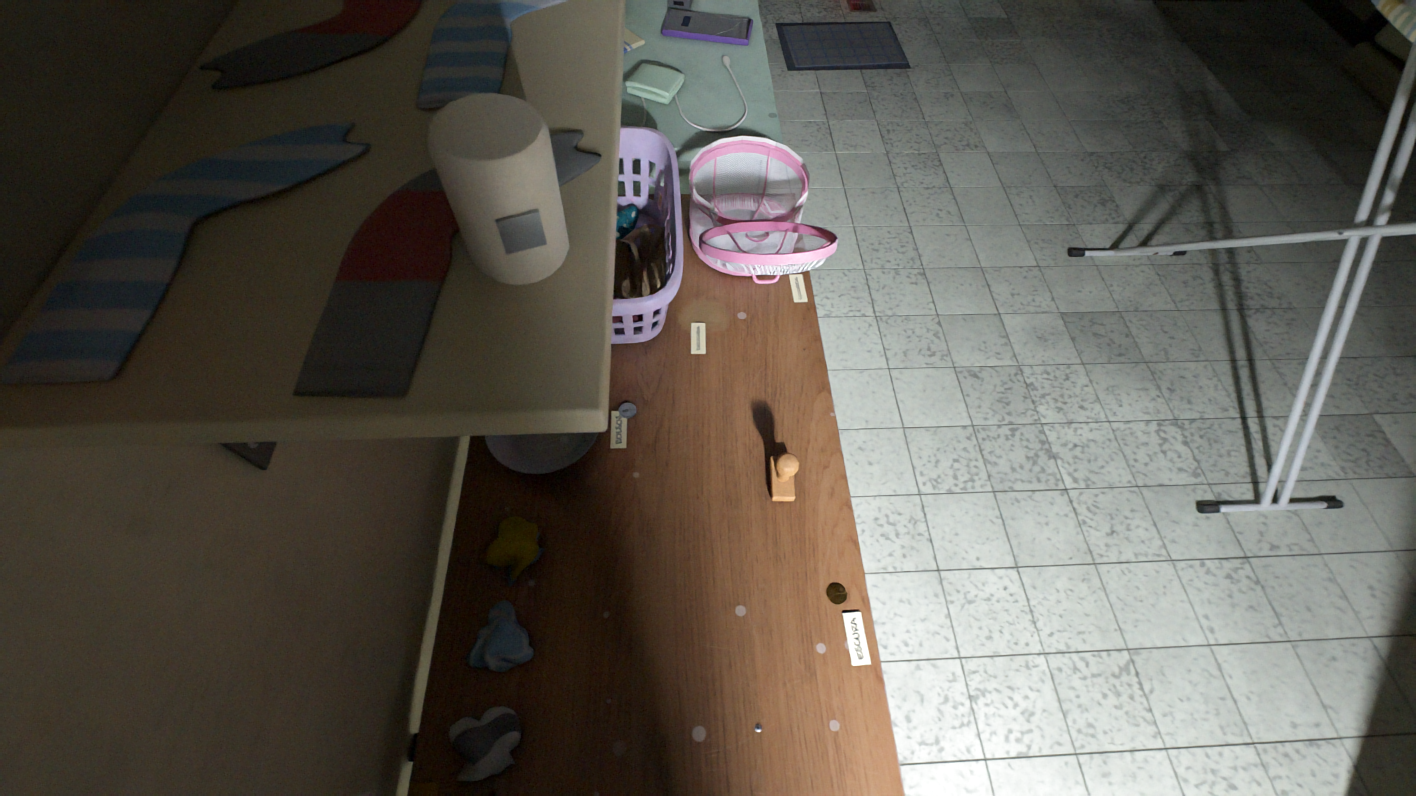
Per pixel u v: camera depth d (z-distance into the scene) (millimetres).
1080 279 1874
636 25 1034
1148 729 1228
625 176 830
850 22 2622
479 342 227
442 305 236
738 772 522
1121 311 1813
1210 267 1922
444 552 635
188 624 304
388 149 283
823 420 708
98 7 266
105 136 267
